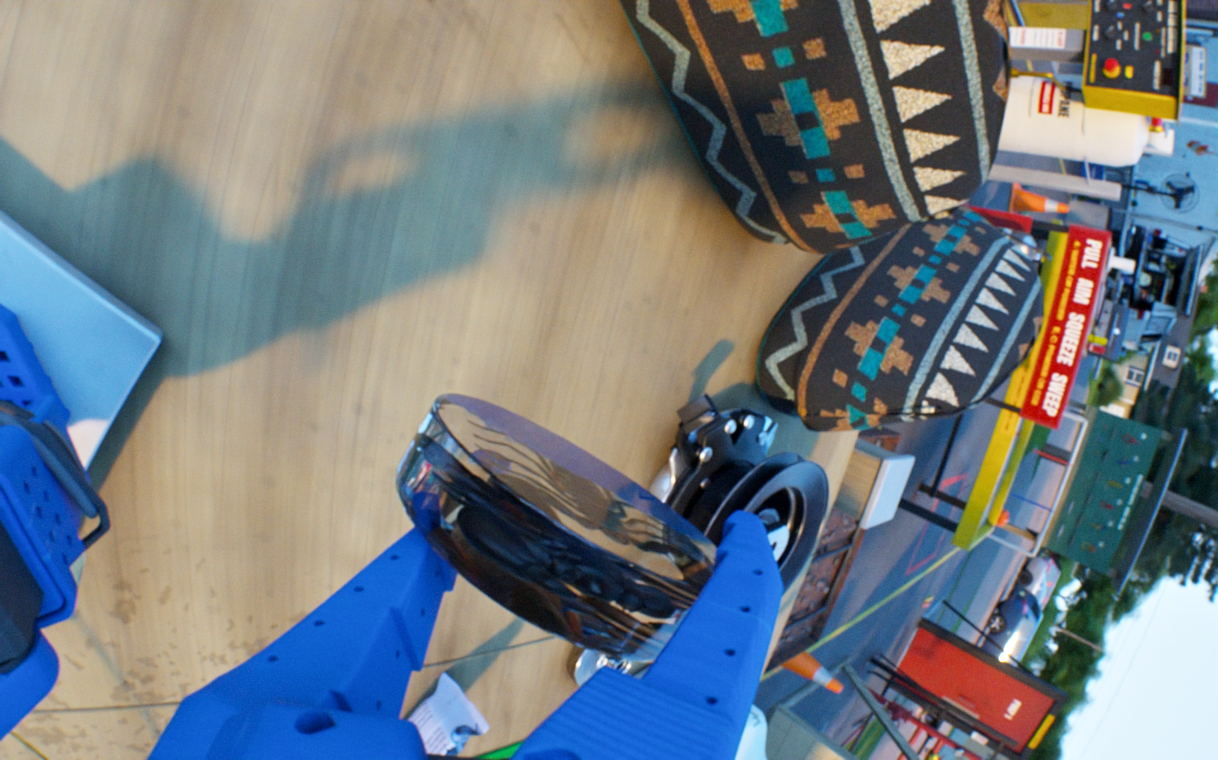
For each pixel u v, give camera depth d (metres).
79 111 0.147
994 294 0.414
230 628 0.249
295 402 0.248
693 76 0.288
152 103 0.167
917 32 0.211
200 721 0.051
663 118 0.338
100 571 0.196
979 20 0.196
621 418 0.395
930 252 0.448
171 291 0.196
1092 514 5.773
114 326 0.171
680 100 0.317
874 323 0.415
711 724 0.053
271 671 0.065
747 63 0.261
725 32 0.251
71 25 0.132
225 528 0.238
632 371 0.388
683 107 0.323
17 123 0.131
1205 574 21.096
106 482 0.193
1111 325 5.336
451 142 0.260
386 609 0.082
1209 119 7.262
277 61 0.195
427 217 0.265
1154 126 1.510
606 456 0.397
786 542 0.438
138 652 0.215
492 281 0.300
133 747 0.216
